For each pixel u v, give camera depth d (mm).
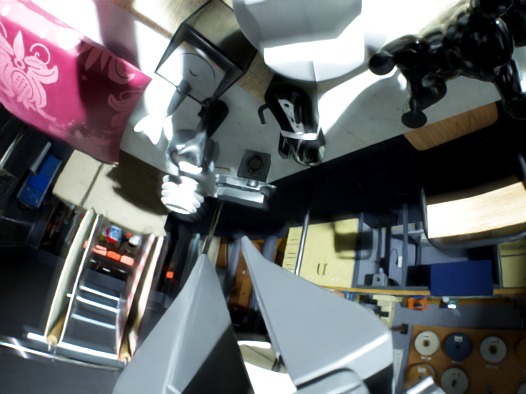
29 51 166
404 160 1444
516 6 80
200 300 73
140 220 2166
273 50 132
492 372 1041
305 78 143
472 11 76
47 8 177
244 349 805
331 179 1939
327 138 359
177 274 5870
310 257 2644
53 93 225
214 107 316
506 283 988
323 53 122
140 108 378
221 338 73
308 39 121
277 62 136
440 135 630
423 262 2066
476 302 1431
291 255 2916
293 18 112
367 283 2289
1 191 1884
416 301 1734
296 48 127
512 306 1170
